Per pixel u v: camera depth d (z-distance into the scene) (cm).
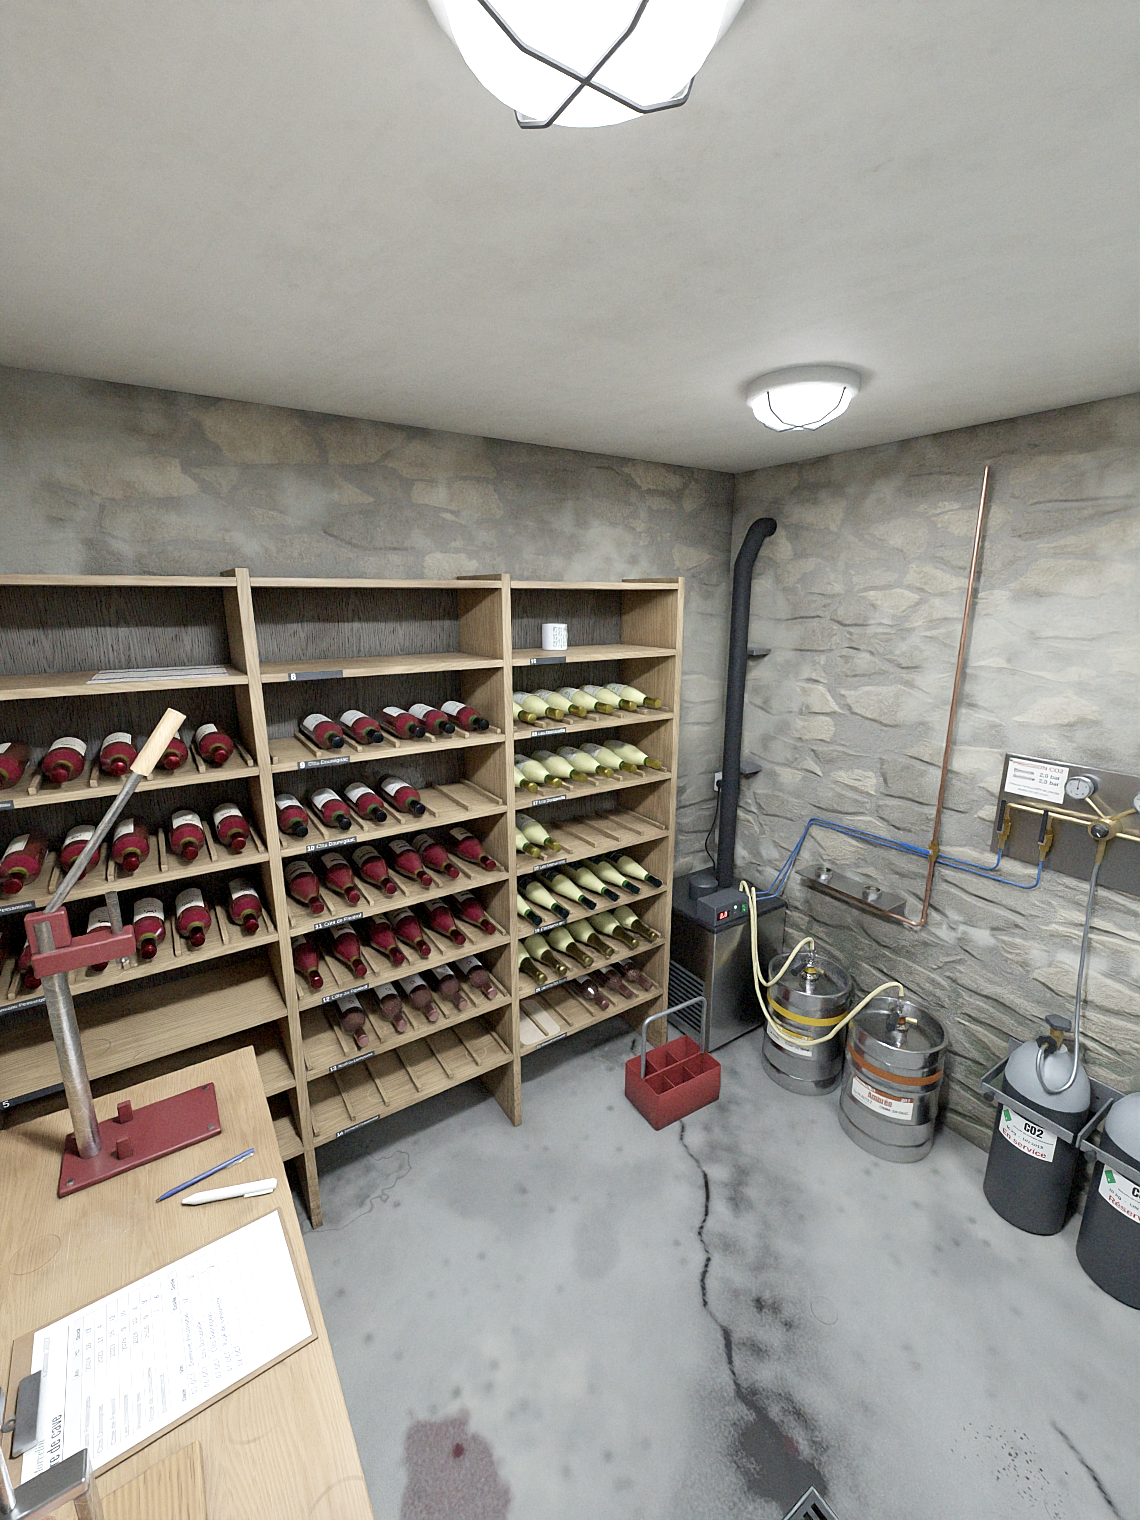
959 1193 201.6
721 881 281.0
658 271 100.4
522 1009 241.6
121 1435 72.8
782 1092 242.5
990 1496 133.8
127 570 161.2
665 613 226.6
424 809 183.8
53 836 162.4
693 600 268.3
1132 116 67.9
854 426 192.6
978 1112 216.7
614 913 257.4
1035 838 190.7
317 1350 81.4
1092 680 175.2
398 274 101.4
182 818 164.8
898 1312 168.2
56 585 138.9
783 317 117.0
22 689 129.1
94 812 166.2
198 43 59.0
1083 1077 179.1
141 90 64.4
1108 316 116.6
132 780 101.3
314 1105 197.6
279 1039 193.7
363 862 194.6
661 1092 236.1
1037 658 185.3
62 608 154.7
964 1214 194.8
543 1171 209.2
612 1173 208.5
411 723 183.2
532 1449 141.2
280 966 172.1
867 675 229.8
